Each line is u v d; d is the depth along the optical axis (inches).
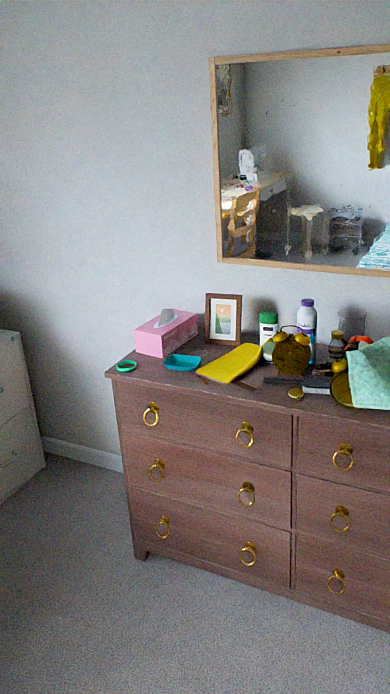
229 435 72.38
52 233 95.59
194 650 75.60
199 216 82.52
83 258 94.77
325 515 70.64
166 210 84.50
